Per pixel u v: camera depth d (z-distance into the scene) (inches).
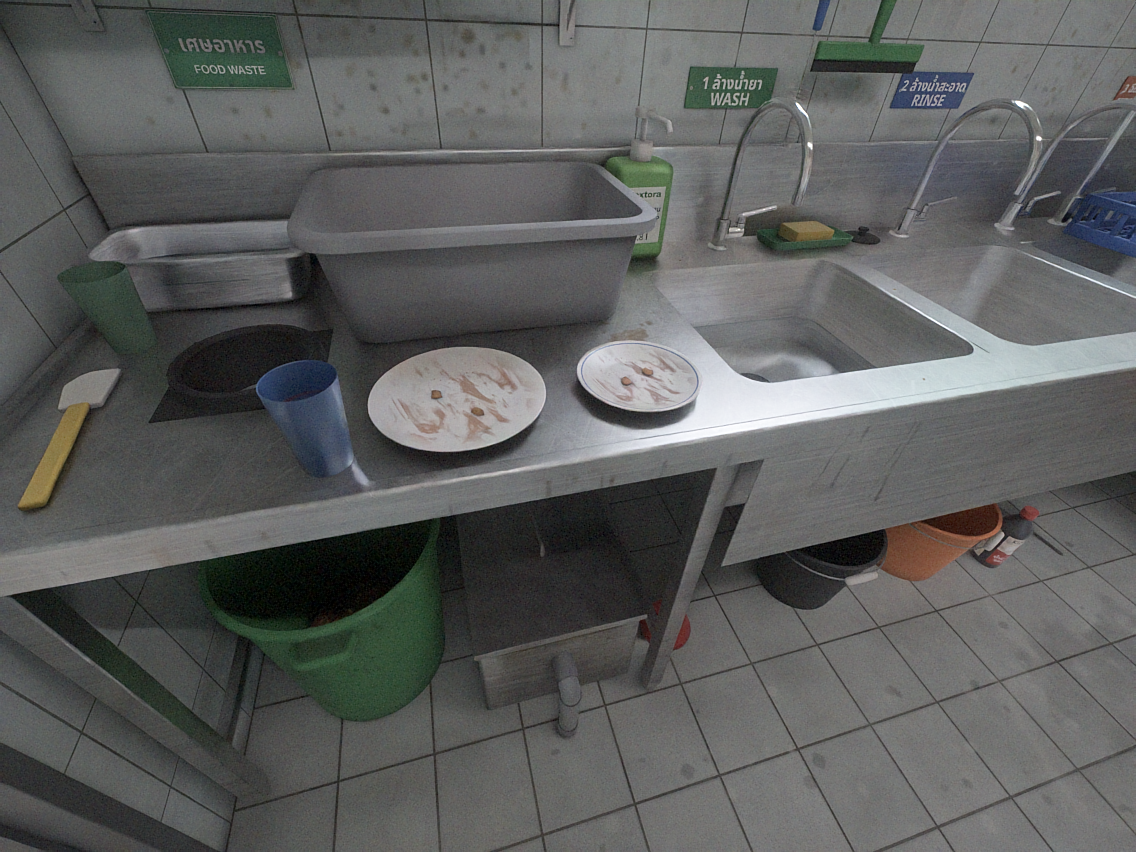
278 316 32.84
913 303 38.02
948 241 49.26
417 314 29.85
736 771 43.18
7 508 20.09
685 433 24.40
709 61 38.80
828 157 45.24
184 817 33.75
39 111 30.12
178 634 36.10
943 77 44.39
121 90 31.11
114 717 28.90
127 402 25.48
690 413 26.53
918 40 41.97
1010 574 59.82
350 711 42.89
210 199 34.92
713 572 58.47
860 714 47.09
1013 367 31.37
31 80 29.81
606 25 35.59
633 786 42.05
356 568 51.08
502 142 38.54
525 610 40.68
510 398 26.60
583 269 30.58
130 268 29.91
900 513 35.24
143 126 32.44
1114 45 47.01
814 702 47.77
